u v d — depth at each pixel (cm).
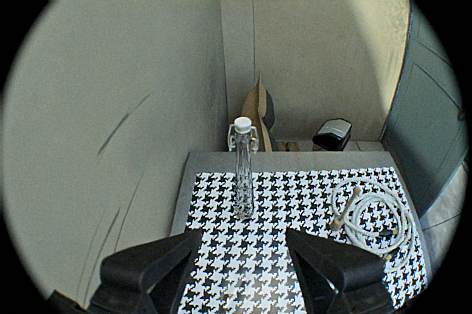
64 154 13.6
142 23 25.0
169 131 40.2
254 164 46.1
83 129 16.1
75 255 13.2
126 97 23.9
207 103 80.1
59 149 12.9
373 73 130.7
